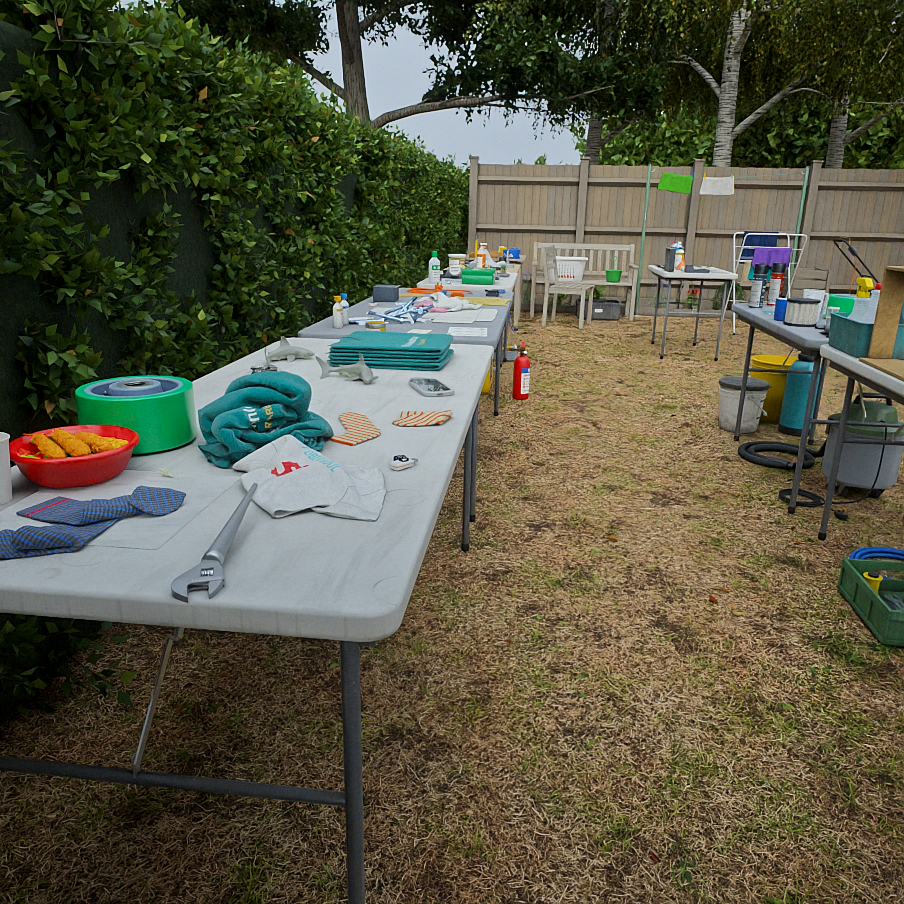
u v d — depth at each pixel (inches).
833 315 102.13
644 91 425.11
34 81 62.49
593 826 57.95
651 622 87.34
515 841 56.40
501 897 51.81
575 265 340.21
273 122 111.72
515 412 179.45
